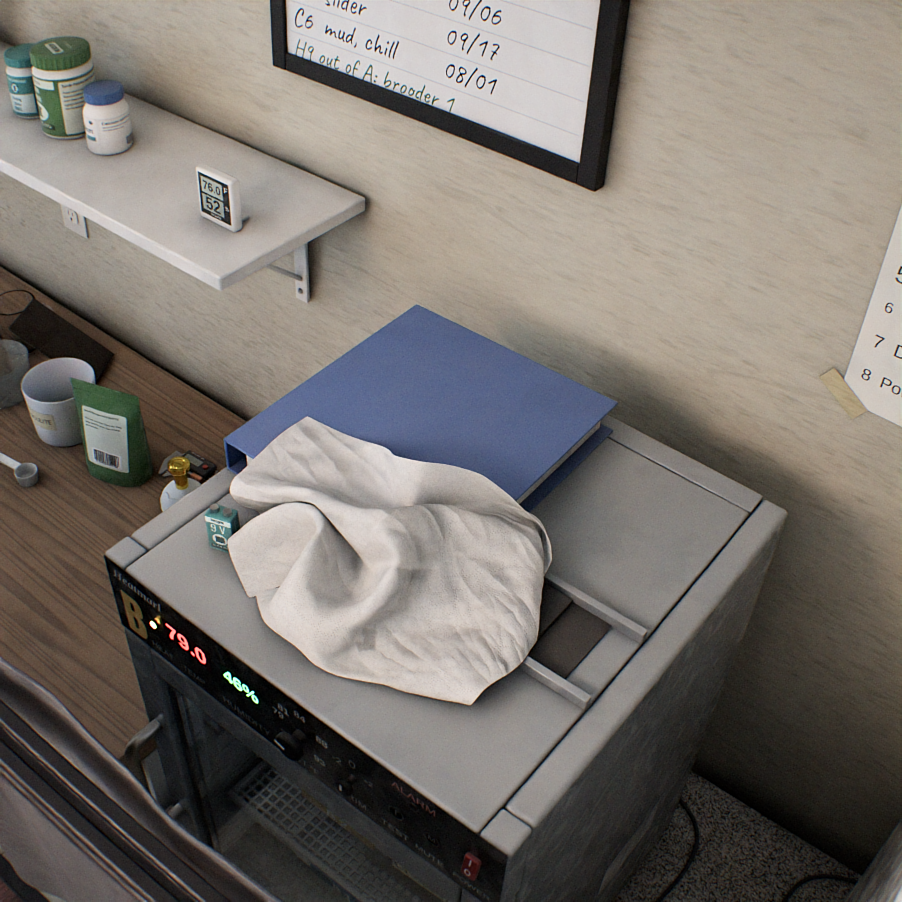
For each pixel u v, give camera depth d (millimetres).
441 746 848
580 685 899
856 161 964
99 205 1344
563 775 834
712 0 968
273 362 1736
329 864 1256
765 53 964
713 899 1420
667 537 1029
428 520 918
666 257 1157
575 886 1086
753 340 1142
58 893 1192
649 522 1042
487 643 899
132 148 1460
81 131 1470
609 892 1322
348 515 906
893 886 834
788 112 981
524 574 940
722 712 1493
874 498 1147
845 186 984
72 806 631
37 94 1437
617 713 880
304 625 880
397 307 1477
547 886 960
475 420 1076
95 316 2042
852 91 931
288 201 1369
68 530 1634
